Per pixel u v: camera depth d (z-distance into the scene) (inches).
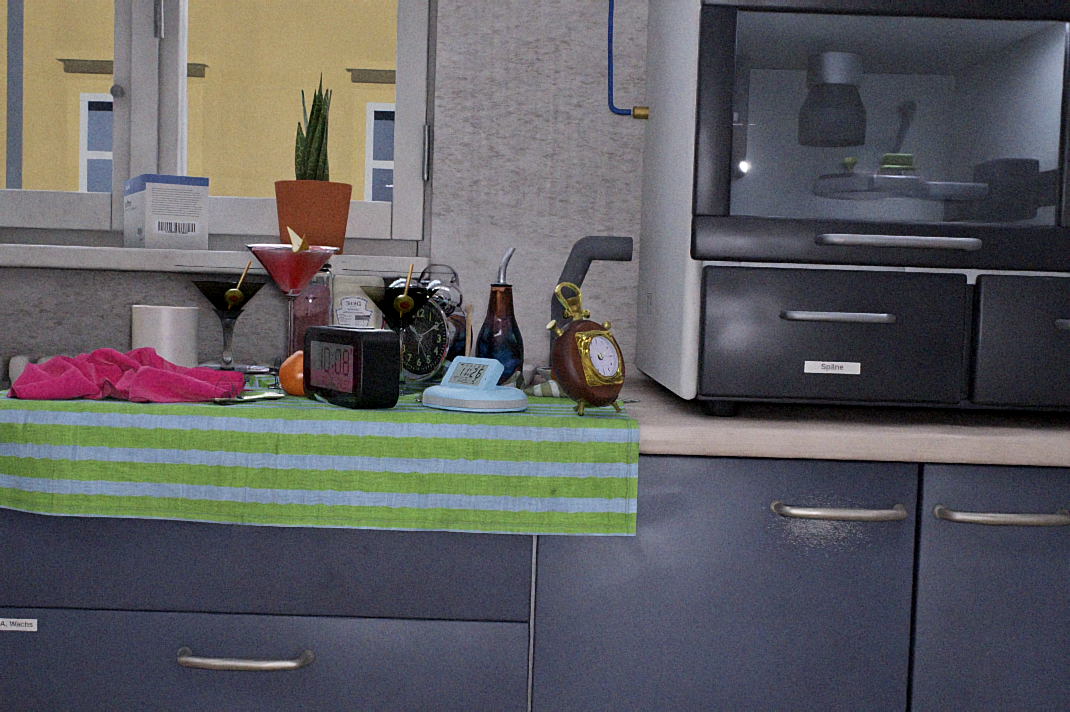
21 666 49.97
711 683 50.25
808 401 52.54
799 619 50.13
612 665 50.17
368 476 48.26
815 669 50.26
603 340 51.94
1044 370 51.76
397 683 50.14
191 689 50.08
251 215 87.70
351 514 48.34
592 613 50.04
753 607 50.08
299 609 49.93
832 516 48.39
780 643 50.18
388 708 50.20
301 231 78.78
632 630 50.10
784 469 49.77
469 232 76.29
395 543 49.81
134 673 50.02
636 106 70.33
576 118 75.94
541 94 75.84
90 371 52.69
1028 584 50.13
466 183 76.12
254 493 47.99
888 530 49.95
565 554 49.89
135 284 84.14
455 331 62.82
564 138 76.01
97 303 84.19
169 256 75.59
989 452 48.77
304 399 53.91
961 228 51.39
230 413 48.41
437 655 50.09
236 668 48.55
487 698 50.21
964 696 50.38
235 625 49.94
